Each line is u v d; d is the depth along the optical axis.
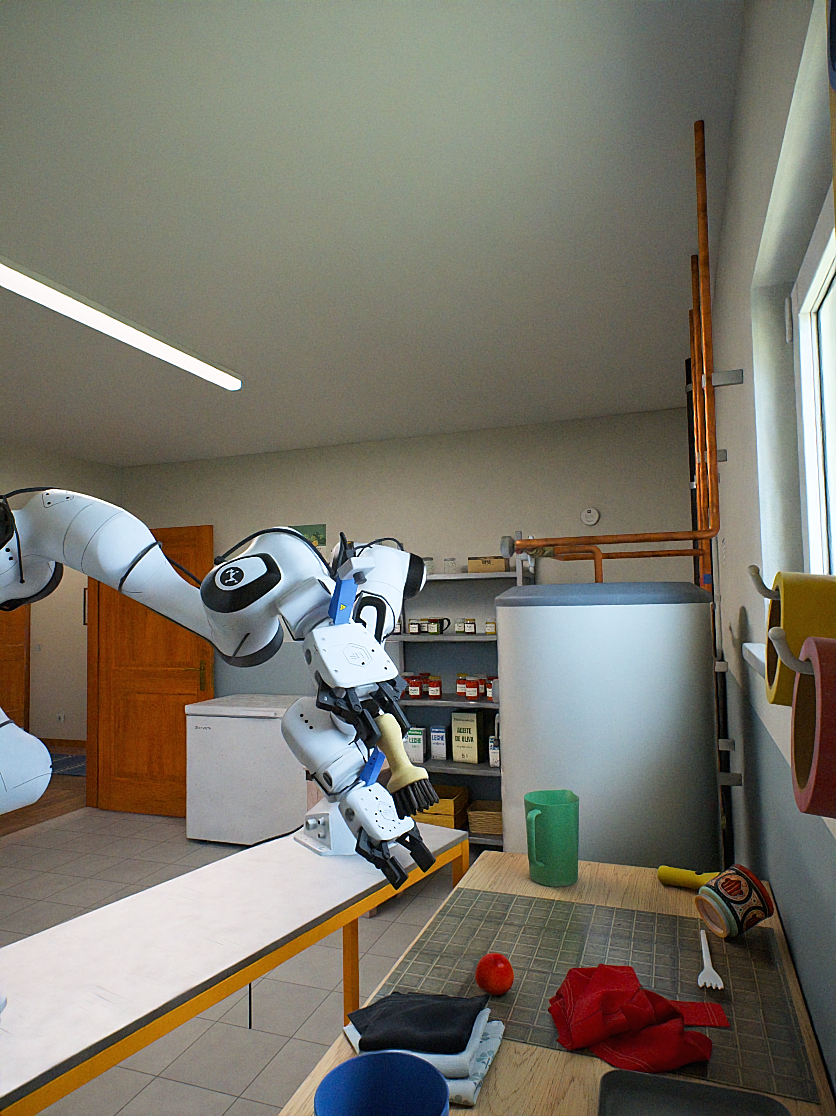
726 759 3.037
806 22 0.754
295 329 2.811
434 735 4.326
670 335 2.966
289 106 1.558
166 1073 2.249
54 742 7.631
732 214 1.703
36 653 7.791
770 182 1.053
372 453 4.776
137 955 1.154
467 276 2.384
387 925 3.224
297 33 1.362
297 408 3.945
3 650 8.643
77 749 7.414
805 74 0.811
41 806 5.307
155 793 4.995
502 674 1.906
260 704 4.371
